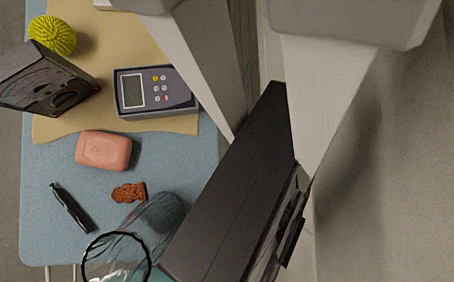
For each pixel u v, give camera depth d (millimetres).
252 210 86
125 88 396
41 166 424
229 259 79
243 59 910
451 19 122
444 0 124
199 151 441
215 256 80
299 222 181
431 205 135
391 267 168
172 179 434
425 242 140
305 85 56
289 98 63
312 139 74
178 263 82
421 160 140
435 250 133
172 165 437
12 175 1253
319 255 288
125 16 456
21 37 1318
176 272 80
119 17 455
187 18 68
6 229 1228
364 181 195
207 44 78
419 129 141
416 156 143
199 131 445
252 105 741
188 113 430
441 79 126
